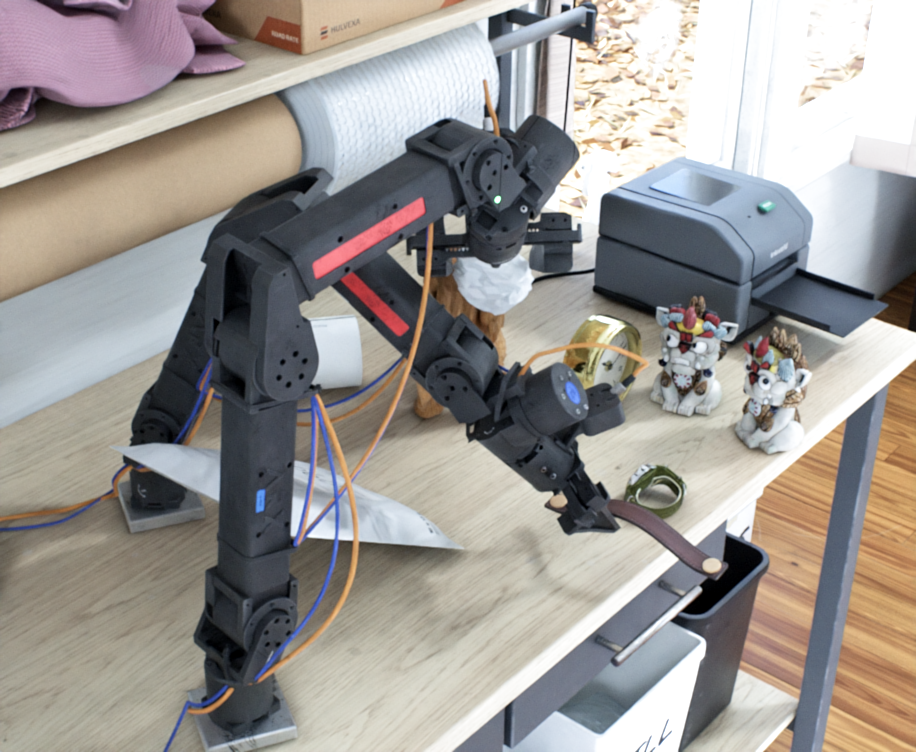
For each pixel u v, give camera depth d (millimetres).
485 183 1301
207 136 1665
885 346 2059
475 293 1542
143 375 1962
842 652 2843
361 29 1657
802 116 3480
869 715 2696
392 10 1686
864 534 3169
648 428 1868
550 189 1370
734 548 2349
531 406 1473
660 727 2159
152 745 1384
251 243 1222
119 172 1581
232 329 1233
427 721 1416
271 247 1212
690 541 1694
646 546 1658
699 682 2283
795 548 3123
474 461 1799
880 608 2957
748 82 3168
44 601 1561
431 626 1535
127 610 1550
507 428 1489
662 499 1736
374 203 1244
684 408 1890
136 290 1974
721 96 3170
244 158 1693
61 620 1535
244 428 1252
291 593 1350
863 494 2205
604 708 2337
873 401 2112
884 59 3363
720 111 3186
